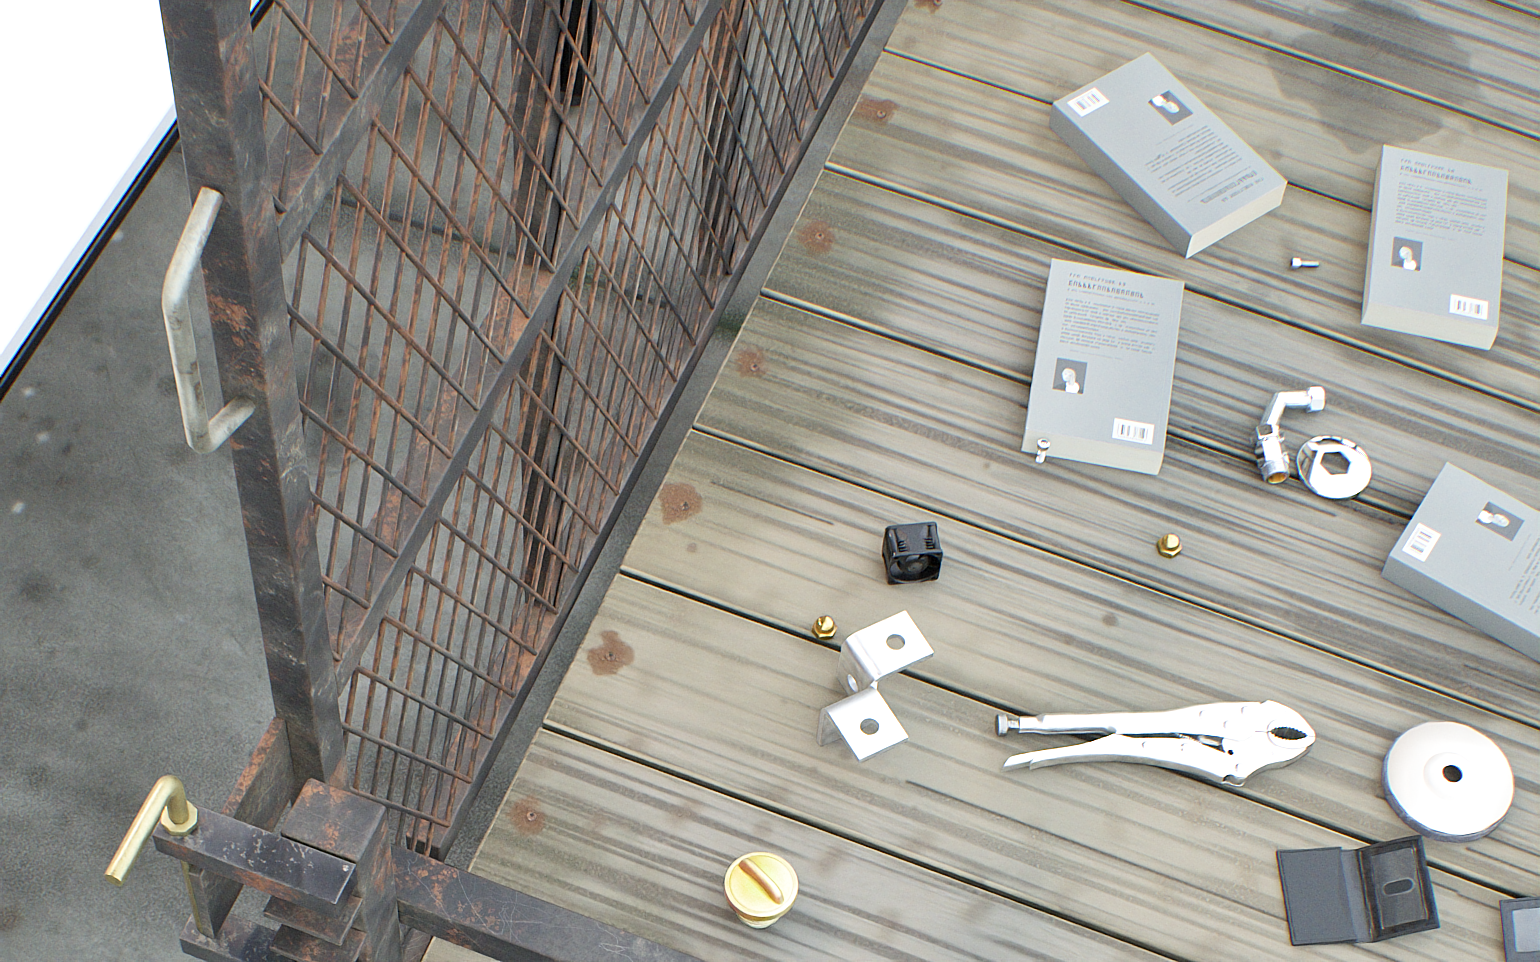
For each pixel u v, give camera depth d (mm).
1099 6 2543
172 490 2840
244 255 1359
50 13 2112
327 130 1408
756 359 2358
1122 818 2172
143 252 2973
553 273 1875
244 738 2715
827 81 2481
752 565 2267
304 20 1324
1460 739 2192
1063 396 2308
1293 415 2341
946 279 2397
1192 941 2127
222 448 2862
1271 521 2295
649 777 2184
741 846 2158
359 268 2965
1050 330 2338
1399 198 2408
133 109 2069
